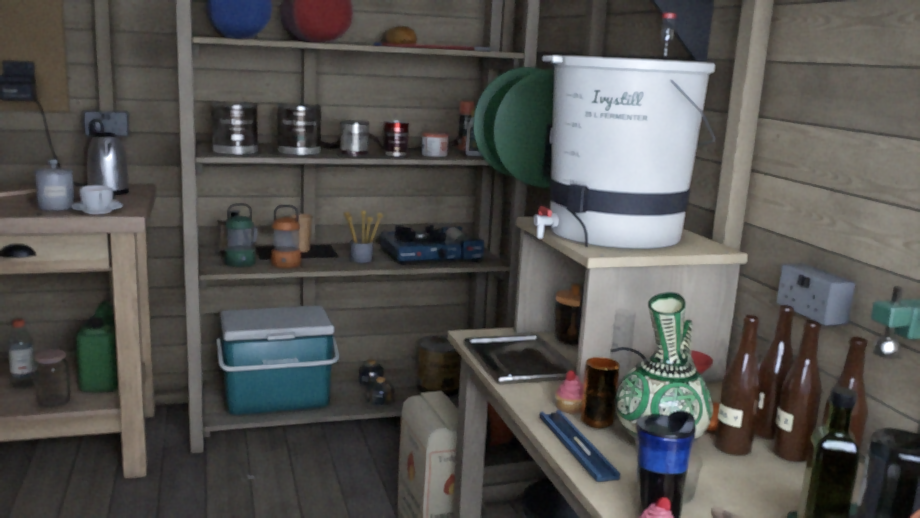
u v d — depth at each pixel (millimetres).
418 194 3455
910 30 1451
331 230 3389
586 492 1366
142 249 3045
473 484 2154
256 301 3374
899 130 1479
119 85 3029
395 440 3123
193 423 2921
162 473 2805
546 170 2391
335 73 3237
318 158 2813
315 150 2898
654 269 1747
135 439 2737
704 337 1827
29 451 2907
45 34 2862
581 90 1737
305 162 2803
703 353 1696
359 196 3386
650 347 1794
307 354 3053
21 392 2799
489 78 3314
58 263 2542
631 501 1345
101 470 2805
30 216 2455
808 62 1698
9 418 2620
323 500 2687
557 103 1820
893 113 1491
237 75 3136
